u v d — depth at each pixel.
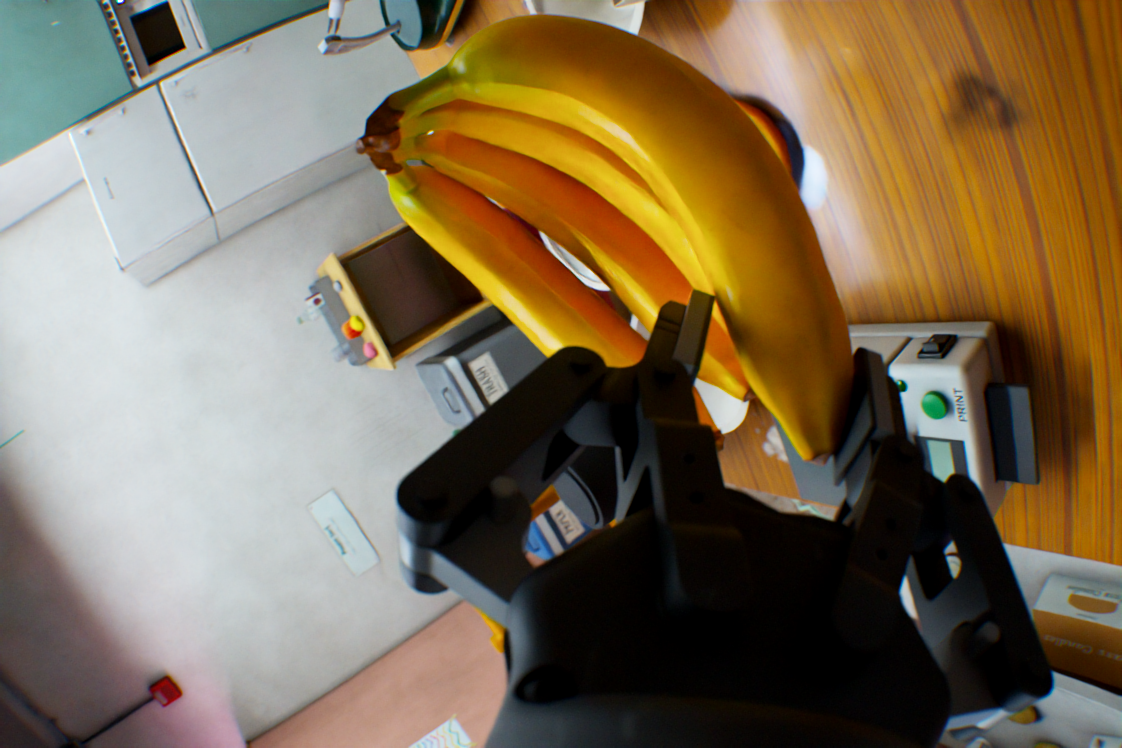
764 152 0.165
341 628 2.784
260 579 2.603
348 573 2.802
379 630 2.873
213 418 2.504
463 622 2.874
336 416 2.769
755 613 0.097
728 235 0.163
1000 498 0.318
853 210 0.360
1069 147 0.218
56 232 2.102
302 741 2.415
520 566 0.106
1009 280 0.287
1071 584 1.031
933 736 0.080
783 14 0.316
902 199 0.325
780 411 0.157
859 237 0.367
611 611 0.094
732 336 0.166
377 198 2.820
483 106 0.208
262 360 2.604
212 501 2.503
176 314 2.411
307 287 2.688
